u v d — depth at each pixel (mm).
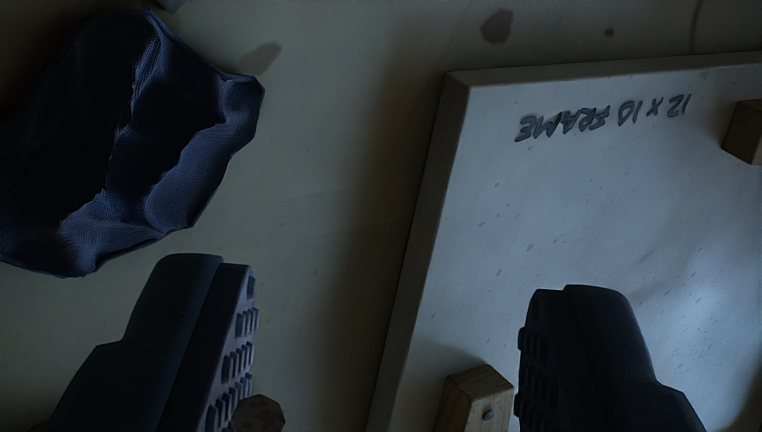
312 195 458
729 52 589
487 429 552
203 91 381
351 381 533
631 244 590
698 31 563
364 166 468
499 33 477
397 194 488
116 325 429
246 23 397
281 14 404
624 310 113
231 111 390
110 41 357
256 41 404
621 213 569
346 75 437
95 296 416
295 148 440
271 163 436
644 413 94
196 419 89
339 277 492
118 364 94
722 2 563
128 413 87
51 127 355
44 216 367
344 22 424
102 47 357
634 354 105
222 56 398
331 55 428
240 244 447
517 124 486
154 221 390
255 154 429
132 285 424
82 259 388
